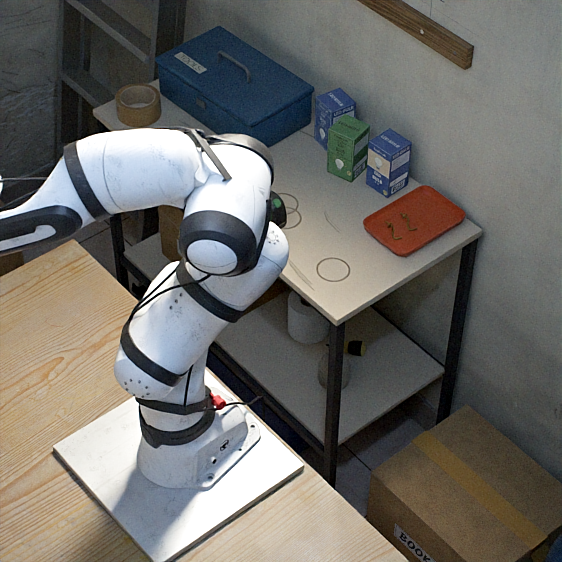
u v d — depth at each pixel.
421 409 3.128
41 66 3.485
